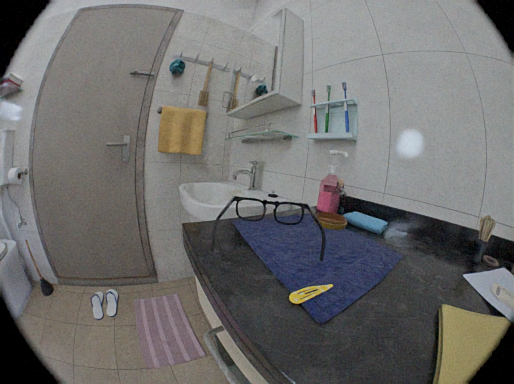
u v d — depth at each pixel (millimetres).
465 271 88
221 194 898
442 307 57
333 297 119
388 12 203
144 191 808
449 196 209
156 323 568
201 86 885
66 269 416
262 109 717
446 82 162
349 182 454
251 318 99
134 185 753
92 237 589
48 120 271
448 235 195
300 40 524
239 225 282
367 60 344
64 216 445
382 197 369
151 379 219
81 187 527
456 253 144
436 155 236
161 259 921
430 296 85
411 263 159
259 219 304
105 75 470
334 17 382
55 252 366
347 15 334
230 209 471
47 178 337
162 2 465
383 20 236
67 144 419
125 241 743
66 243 445
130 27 427
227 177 1142
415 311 76
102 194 627
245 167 951
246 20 905
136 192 766
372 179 393
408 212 295
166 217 918
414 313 74
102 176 615
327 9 391
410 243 225
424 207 267
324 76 490
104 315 423
